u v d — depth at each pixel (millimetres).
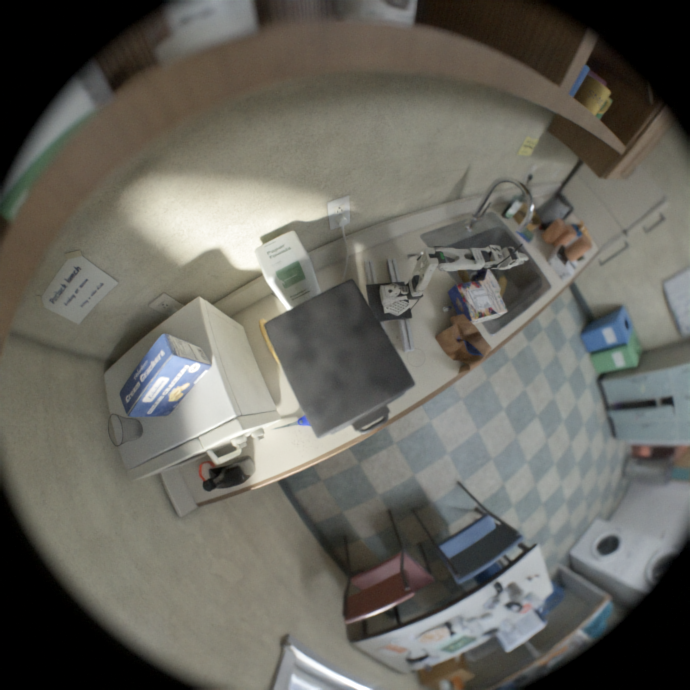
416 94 295
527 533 1177
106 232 220
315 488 1361
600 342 1452
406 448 1453
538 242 877
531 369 1611
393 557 850
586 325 1748
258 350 704
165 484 468
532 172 742
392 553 1205
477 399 1547
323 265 775
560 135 415
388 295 643
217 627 188
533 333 1702
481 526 879
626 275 1088
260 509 908
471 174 651
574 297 1839
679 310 552
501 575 562
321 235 650
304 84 215
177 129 175
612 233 787
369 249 813
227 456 464
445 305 758
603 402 1500
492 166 635
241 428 386
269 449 619
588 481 1263
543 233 872
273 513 984
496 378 1591
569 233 746
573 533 1084
